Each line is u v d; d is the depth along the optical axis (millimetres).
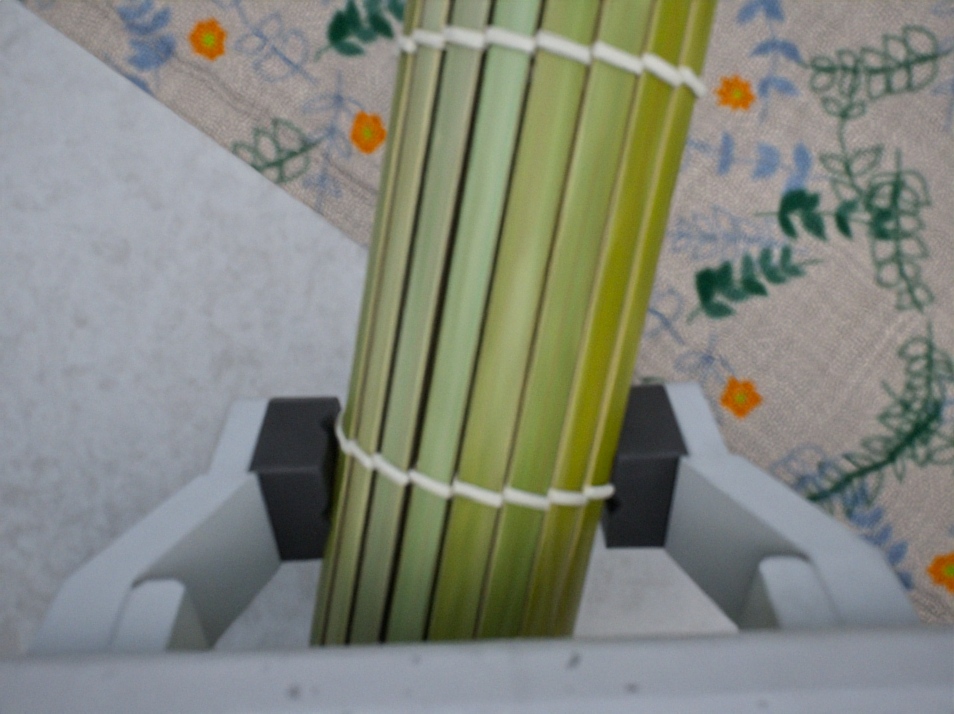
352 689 62
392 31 186
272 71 186
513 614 93
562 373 87
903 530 179
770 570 79
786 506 87
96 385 186
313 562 184
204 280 186
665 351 182
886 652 64
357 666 65
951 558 179
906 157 182
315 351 185
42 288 187
